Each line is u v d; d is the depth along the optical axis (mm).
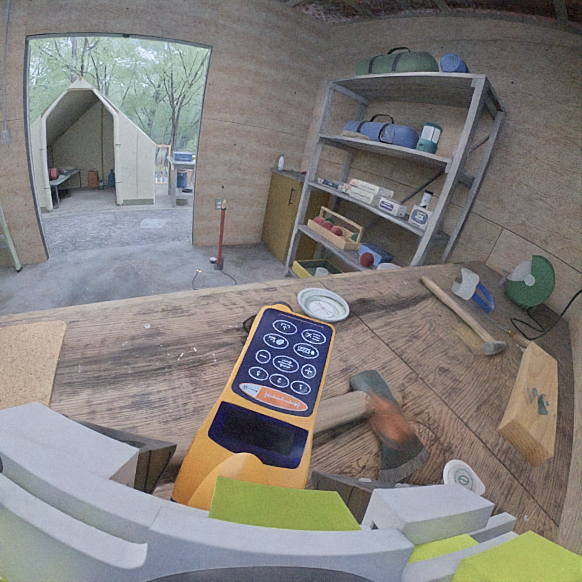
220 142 2072
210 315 373
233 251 2666
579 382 354
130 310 341
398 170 1591
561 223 754
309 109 2236
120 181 3166
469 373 361
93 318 307
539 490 169
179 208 3690
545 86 601
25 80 938
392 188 1672
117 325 310
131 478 54
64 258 1908
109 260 2039
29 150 1286
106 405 212
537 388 292
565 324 723
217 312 382
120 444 57
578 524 98
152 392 242
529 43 555
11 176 1253
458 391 321
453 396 311
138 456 58
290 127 2282
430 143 1061
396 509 52
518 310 689
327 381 307
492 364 392
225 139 2076
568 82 490
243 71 1733
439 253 1437
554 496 156
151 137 22968
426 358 379
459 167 887
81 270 1814
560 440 233
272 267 2515
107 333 293
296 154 2508
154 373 263
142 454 62
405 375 338
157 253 2318
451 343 430
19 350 217
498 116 849
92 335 282
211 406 247
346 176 2027
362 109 1677
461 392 320
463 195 1217
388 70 1102
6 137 1046
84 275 1766
